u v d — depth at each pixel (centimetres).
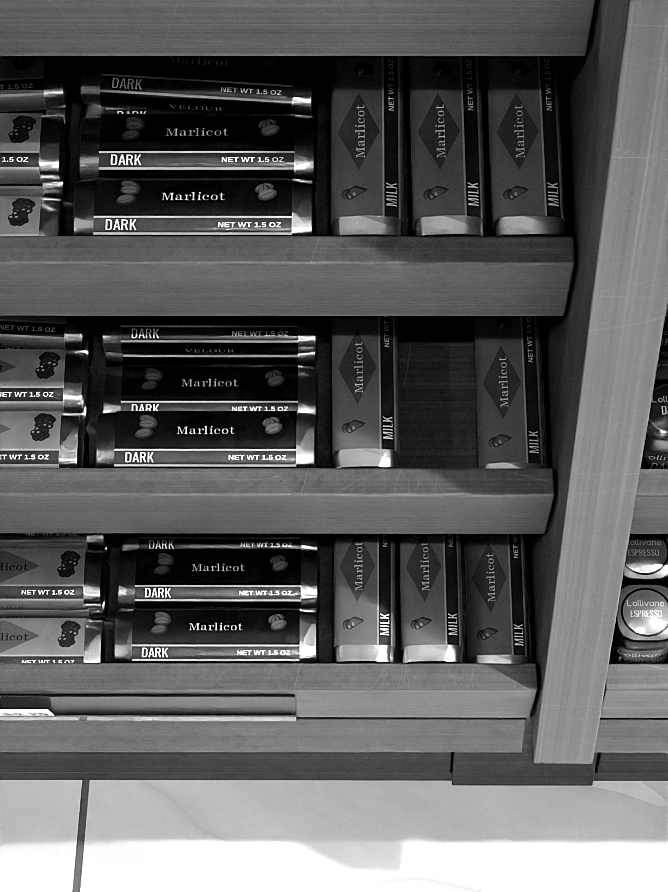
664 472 115.8
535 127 108.8
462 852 153.1
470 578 130.1
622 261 98.5
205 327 119.5
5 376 118.2
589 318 101.5
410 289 107.9
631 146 93.3
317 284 107.5
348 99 109.5
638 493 115.3
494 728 132.8
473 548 130.7
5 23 98.5
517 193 107.2
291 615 127.0
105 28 98.8
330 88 114.0
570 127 109.7
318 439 120.6
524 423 119.0
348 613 127.1
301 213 106.9
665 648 123.9
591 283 100.5
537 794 156.2
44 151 108.4
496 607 129.0
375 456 116.4
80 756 153.8
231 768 154.9
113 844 153.6
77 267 106.0
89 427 120.9
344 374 118.3
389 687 125.1
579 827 154.4
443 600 127.3
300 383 120.1
